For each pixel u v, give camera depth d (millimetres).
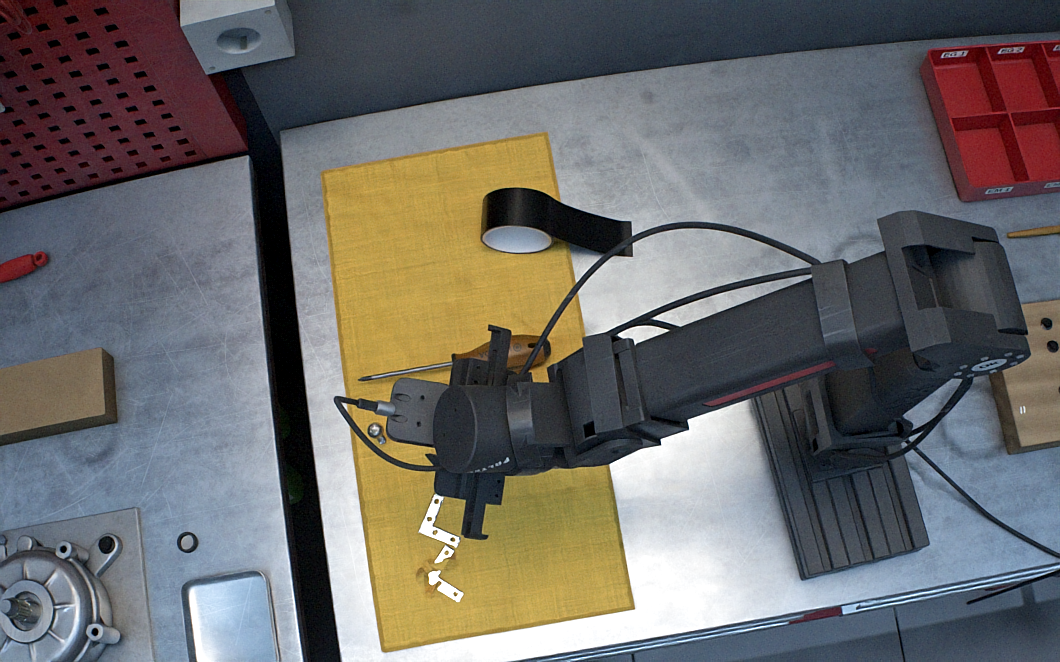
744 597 1118
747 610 1115
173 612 1103
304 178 1211
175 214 1184
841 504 1093
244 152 1264
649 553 1127
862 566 1122
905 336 699
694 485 1140
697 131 1214
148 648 1088
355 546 1133
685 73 1228
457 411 833
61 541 1048
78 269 1175
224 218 1182
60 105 1028
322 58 1113
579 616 1116
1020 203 1194
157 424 1140
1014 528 1126
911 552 1113
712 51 1222
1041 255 1182
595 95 1224
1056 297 1173
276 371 2001
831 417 953
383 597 1122
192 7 942
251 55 1006
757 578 1121
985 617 1983
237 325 1158
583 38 1161
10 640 1019
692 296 750
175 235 1179
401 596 1121
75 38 932
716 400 779
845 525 1089
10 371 1117
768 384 761
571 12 1110
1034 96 1216
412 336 1172
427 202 1201
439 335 1172
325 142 1219
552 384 848
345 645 1114
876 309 692
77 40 936
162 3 916
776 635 1983
